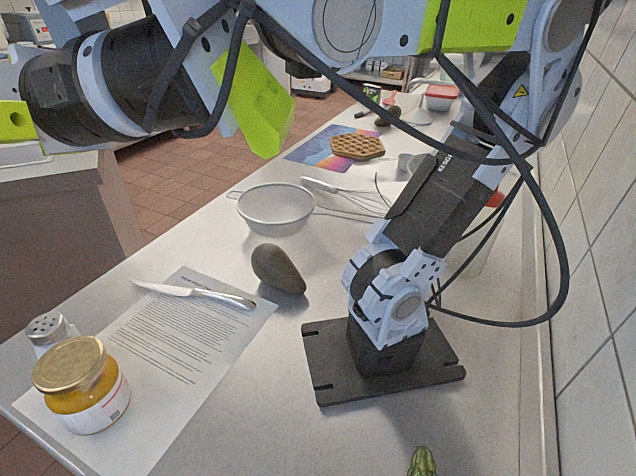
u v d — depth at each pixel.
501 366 0.484
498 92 0.296
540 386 0.398
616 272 0.348
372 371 0.445
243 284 0.602
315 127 3.827
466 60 0.317
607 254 0.379
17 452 1.163
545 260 0.588
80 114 0.189
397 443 0.399
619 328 0.313
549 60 0.262
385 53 0.205
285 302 0.571
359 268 0.385
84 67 0.177
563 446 0.342
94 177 0.920
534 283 0.542
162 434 0.401
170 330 0.520
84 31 0.186
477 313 0.561
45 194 0.910
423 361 0.476
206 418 0.417
